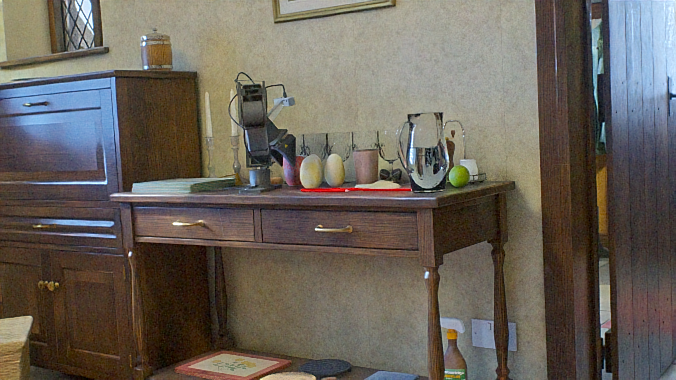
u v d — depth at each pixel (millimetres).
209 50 3189
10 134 3284
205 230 2626
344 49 2832
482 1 2526
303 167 2547
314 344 3029
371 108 2792
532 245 2507
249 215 2513
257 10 3035
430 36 2639
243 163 3144
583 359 2504
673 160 3253
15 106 3246
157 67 3086
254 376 2760
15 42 3980
